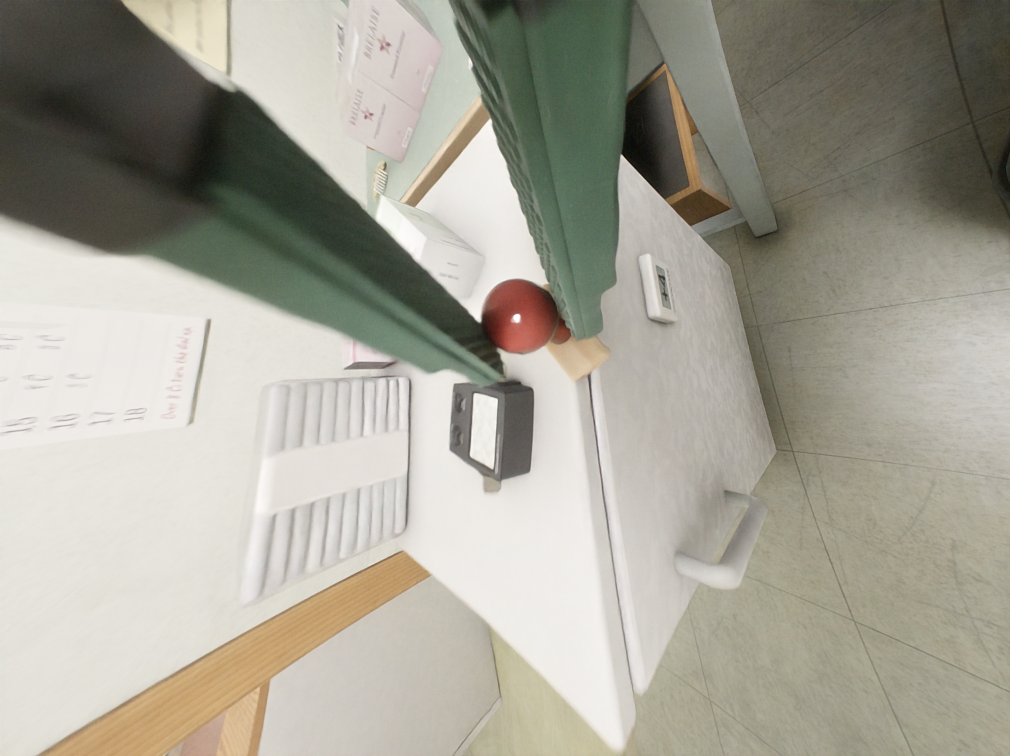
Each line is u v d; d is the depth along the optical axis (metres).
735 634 0.767
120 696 0.361
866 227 0.655
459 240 0.309
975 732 0.580
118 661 0.361
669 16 0.292
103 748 0.350
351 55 0.394
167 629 0.379
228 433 0.427
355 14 0.384
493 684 1.326
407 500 0.377
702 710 0.815
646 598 0.212
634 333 0.288
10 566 0.335
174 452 0.396
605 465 0.215
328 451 0.320
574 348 0.142
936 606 0.590
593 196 0.051
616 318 0.267
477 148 0.315
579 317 0.091
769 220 0.685
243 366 0.448
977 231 0.580
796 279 0.716
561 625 0.197
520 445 0.218
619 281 0.287
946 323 0.587
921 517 0.596
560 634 0.198
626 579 0.202
